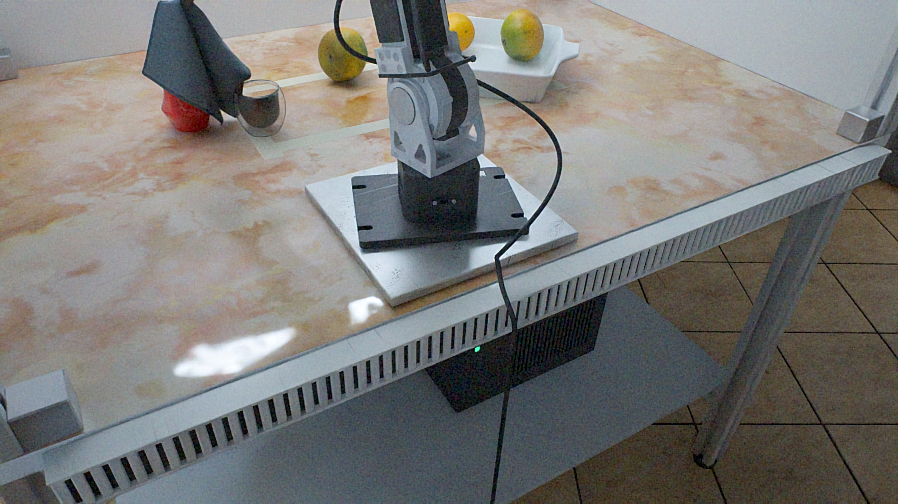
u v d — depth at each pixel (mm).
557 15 1303
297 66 1055
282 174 791
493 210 707
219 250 669
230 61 829
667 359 1351
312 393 553
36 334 568
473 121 670
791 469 1426
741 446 1470
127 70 1021
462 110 632
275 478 1104
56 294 609
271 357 555
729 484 1392
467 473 1123
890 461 1451
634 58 1132
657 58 1135
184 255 661
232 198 746
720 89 1037
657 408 1249
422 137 626
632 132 909
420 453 1152
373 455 1146
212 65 829
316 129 885
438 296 624
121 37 1059
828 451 1467
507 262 660
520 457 1152
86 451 480
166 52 801
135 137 851
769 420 1531
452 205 677
